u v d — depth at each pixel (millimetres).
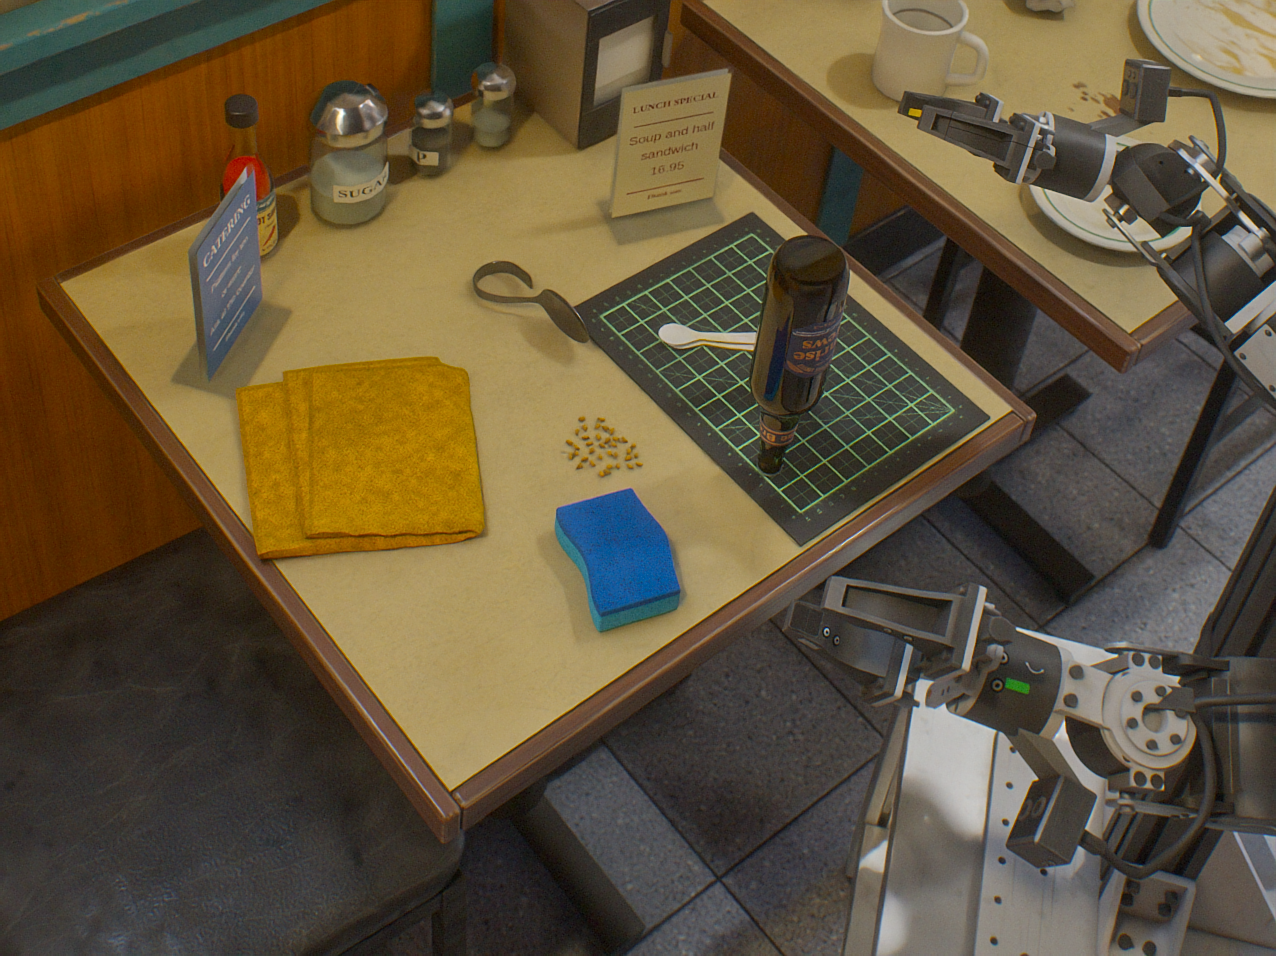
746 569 1420
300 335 1561
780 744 2138
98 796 1525
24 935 1438
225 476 1444
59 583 1895
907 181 1783
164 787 1536
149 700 1594
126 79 1559
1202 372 2640
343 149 1741
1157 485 2476
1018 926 1499
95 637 1638
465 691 1320
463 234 1668
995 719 1026
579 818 2049
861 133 1822
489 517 1436
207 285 1445
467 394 1520
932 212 1771
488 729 1299
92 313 1560
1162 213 1365
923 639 983
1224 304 1346
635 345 1580
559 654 1349
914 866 1541
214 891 1474
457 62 1831
